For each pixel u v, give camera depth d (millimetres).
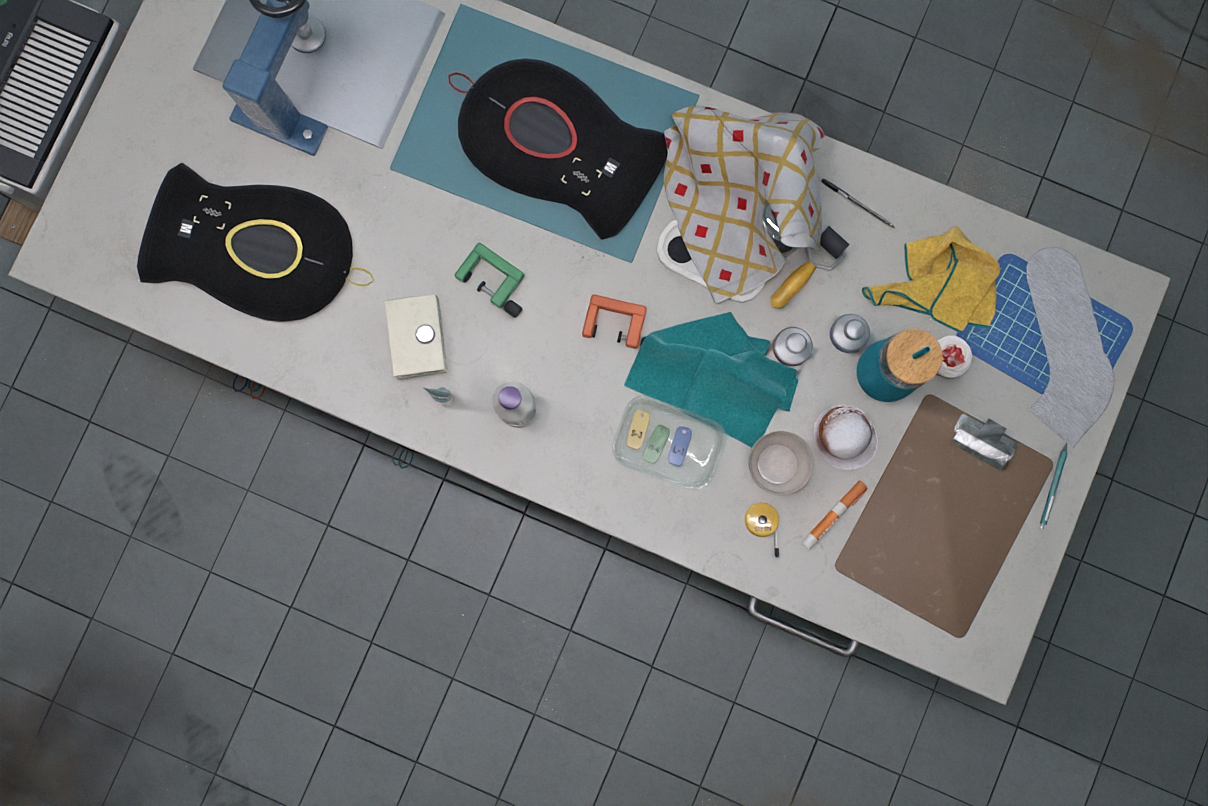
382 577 2850
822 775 2801
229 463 2880
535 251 2019
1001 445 1964
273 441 2885
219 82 2051
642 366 1996
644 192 2007
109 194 2029
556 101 2015
